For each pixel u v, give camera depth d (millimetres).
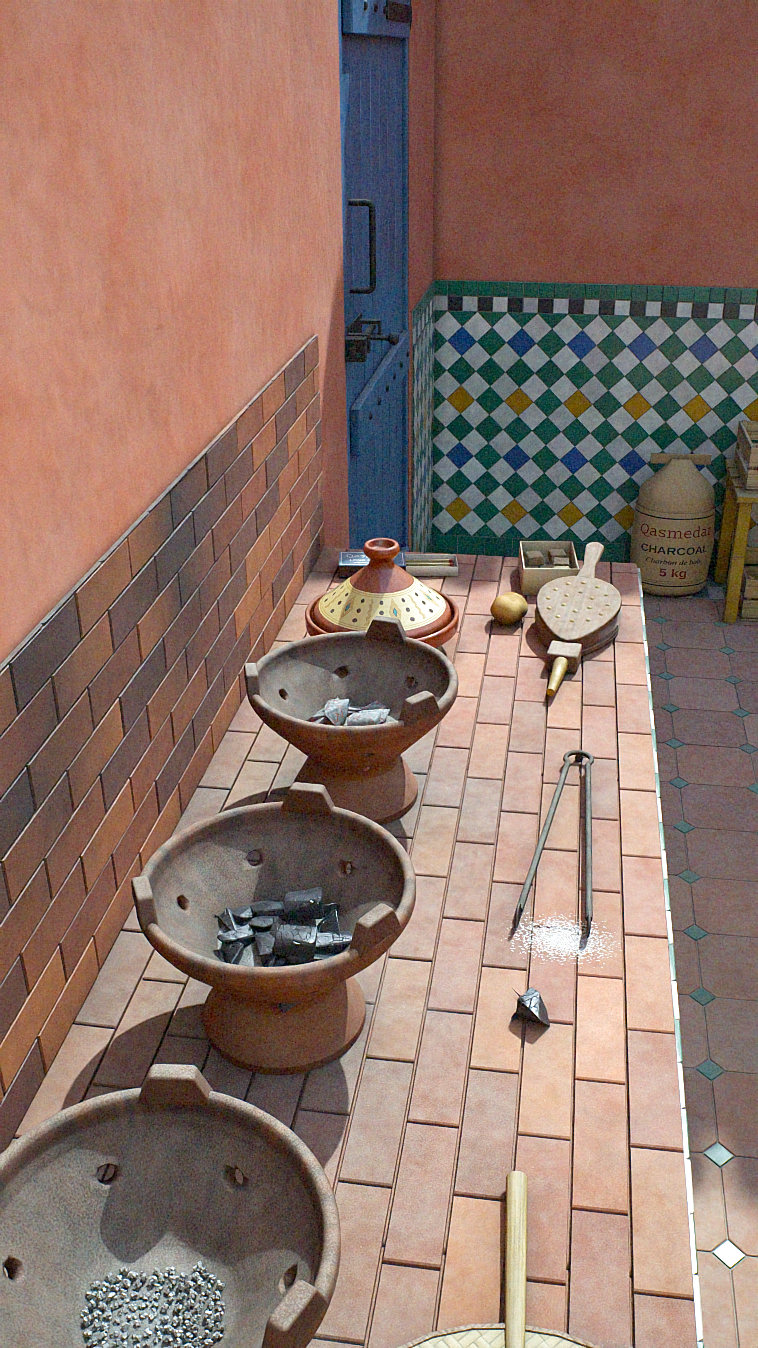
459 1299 944
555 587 2042
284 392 1950
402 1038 1201
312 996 1130
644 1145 1079
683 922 2580
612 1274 962
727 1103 2132
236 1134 901
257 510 1828
